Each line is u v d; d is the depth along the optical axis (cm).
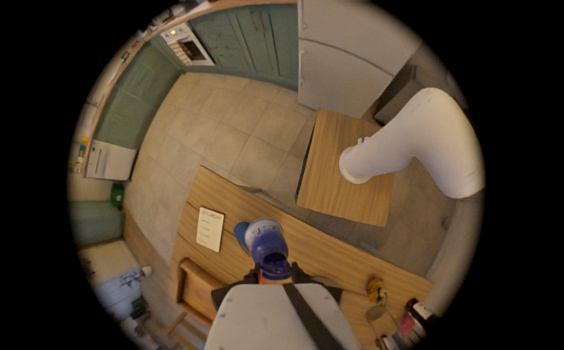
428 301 56.2
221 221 38.1
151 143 142.3
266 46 62.9
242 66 94.7
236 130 119.5
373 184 34.3
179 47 65.2
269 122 114.7
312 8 23.6
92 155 69.1
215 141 122.8
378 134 18.3
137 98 99.3
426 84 36.5
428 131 7.8
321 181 36.8
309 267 34.4
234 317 5.7
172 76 129.1
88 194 90.9
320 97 85.0
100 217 99.4
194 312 37.7
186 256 41.0
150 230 138.5
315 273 34.1
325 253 33.9
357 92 61.0
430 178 87.1
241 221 37.8
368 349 27.4
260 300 7.8
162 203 133.7
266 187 113.5
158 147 138.5
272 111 114.6
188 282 39.7
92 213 88.1
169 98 141.1
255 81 118.7
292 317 5.9
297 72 79.1
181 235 41.4
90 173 72.4
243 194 37.8
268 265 16.5
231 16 39.7
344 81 58.9
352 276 32.2
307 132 109.4
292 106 111.9
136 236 146.7
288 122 112.1
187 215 41.0
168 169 133.0
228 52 78.0
